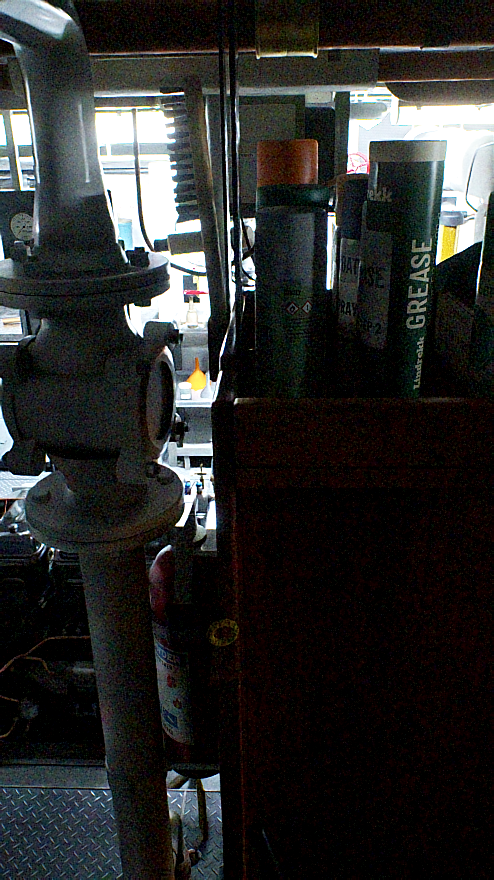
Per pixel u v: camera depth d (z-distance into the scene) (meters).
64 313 0.650
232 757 0.677
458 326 0.722
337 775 0.804
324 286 0.535
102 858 1.927
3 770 2.378
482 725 0.764
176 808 2.066
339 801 0.821
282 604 0.708
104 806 2.076
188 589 0.857
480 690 0.744
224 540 0.581
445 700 0.751
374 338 0.533
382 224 0.498
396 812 0.825
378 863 0.863
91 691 2.486
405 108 2.550
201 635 0.896
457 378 0.728
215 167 1.510
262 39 0.855
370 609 0.706
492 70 1.516
